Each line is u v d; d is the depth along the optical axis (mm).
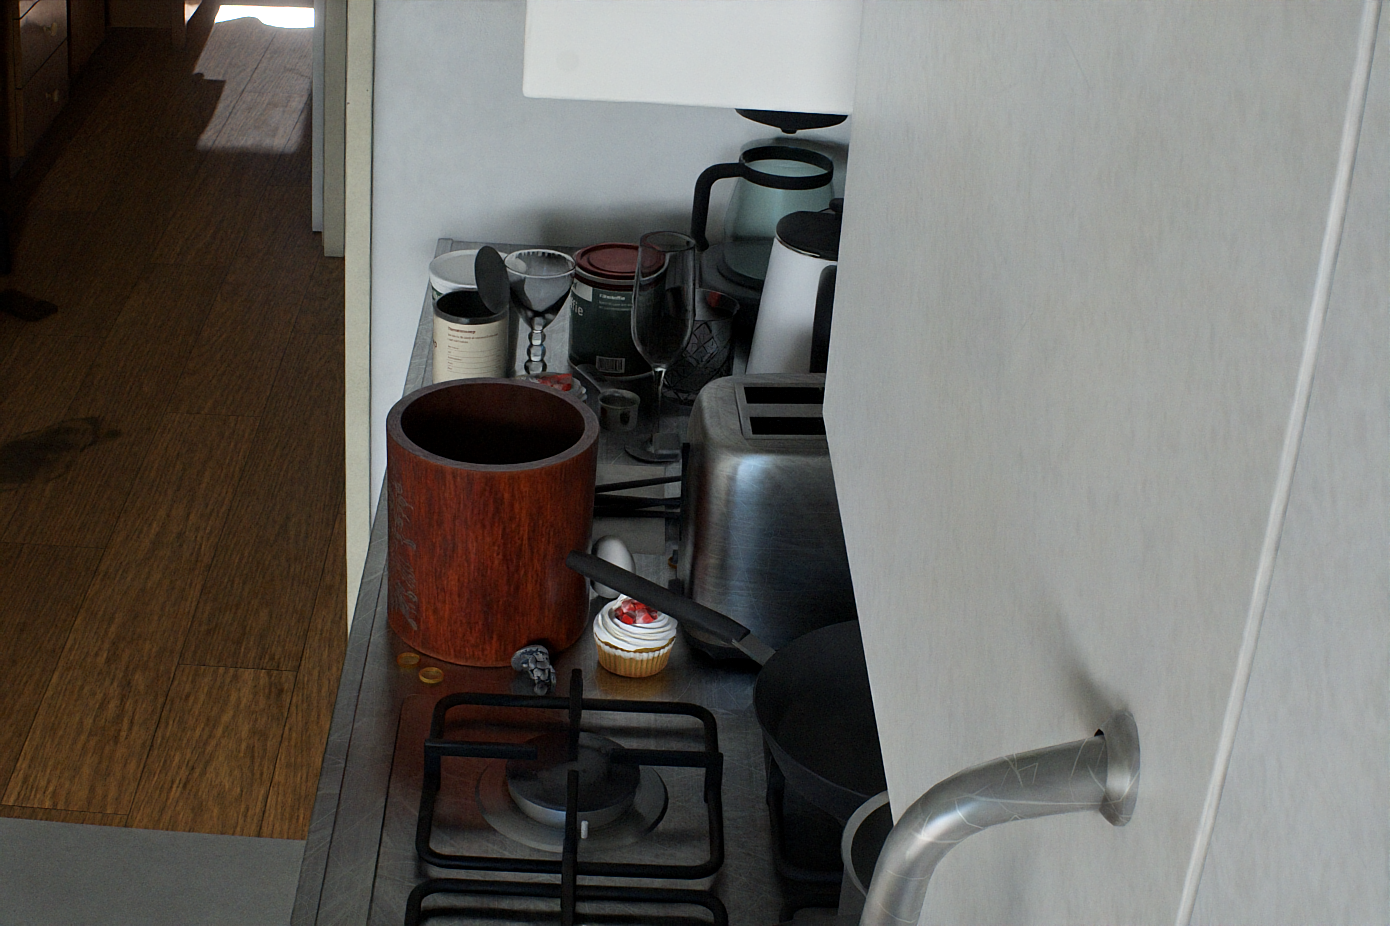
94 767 3033
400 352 2602
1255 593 309
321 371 4292
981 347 542
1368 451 264
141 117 5654
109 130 5546
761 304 2068
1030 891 447
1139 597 375
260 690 3253
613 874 1460
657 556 1897
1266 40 313
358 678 1682
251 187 5212
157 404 4109
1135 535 380
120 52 6186
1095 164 424
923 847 377
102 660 3289
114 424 4019
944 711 567
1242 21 325
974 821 374
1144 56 387
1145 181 384
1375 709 256
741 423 1710
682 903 1454
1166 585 357
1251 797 303
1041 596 456
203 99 5817
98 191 5133
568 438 1766
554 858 1490
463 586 1684
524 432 1794
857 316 797
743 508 1683
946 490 584
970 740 527
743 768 1605
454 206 2521
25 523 3655
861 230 797
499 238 2540
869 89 791
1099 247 418
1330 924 265
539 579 1695
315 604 3492
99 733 3111
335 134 4710
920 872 380
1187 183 355
